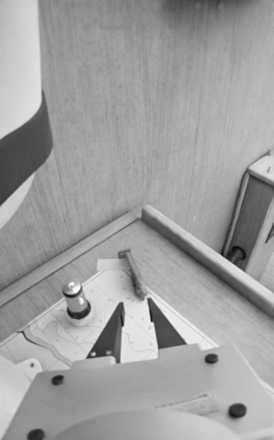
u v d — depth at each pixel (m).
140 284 0.333
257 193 0.698
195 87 0.402
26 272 0.369
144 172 0.428
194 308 0.330
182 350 0.142
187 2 0.305
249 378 0.101
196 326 0.314
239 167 0.651
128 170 0.402
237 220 0.796
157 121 0.388
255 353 0.288
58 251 0.391
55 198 0.340
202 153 0.510
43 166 0.305
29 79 0.086
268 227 0.786
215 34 0.367
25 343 0.302
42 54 0.237
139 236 0.412
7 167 0.092
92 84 0.290
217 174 0.592
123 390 0.108
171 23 0.309
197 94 0.413
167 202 0.516
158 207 0.504
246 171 0.692
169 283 0.356
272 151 0.729
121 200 0.426
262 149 0.693
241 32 0.401
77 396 0.107
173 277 0.362
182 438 0.061
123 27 0.274
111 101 0.319
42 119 0.100
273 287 1.305
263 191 0.681
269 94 0.569
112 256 0.388
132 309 0.331
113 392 0.107
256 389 0.094
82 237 0.410
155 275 0.365
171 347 0.147
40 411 0.099
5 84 0.080
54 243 0.378
